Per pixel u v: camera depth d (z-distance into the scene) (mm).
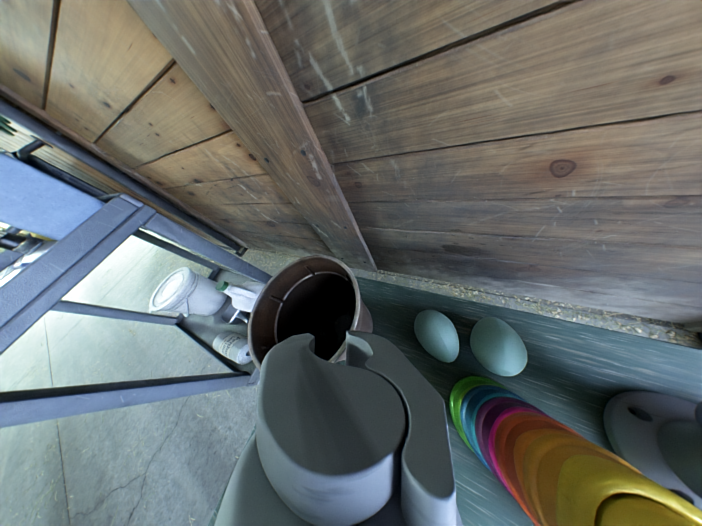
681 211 287
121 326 1642
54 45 428
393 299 331
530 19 189
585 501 68
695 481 135
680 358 187
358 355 116
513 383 221
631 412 179
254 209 848
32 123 714
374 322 321
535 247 460
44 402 309
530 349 231
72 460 1047
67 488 962
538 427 108
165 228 408
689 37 166
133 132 623
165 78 394
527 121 256
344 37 245
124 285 2100
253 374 698
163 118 509
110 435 1046
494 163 319
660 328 539
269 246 1348
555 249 444
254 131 417
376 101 298
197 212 1198
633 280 446
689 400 173
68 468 1027
